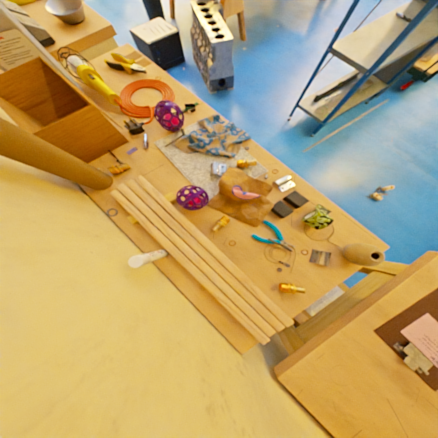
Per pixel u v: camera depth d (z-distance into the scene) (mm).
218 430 181
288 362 373
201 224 404
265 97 1543
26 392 107
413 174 1371
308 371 356
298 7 1769
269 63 1623
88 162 438
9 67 367
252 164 406
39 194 282
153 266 381
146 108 465
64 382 123
